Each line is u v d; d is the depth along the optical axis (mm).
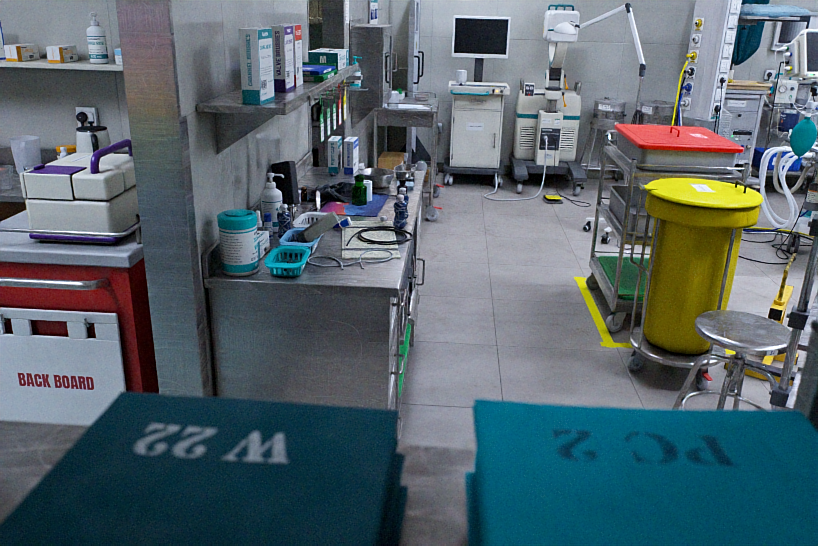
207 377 2048
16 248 1926
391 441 454
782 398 1978
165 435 453
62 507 387
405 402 3003
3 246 1938
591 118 6893
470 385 3153
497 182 6584
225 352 2052
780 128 4800
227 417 476
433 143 5305
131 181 2038
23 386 2054
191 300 1909
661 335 3140
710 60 5320
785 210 6142
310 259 2142
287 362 2050
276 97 2030
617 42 6636
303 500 398
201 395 2012
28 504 388
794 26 6439
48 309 1992
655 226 3104
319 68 2562
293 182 2586
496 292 4190
